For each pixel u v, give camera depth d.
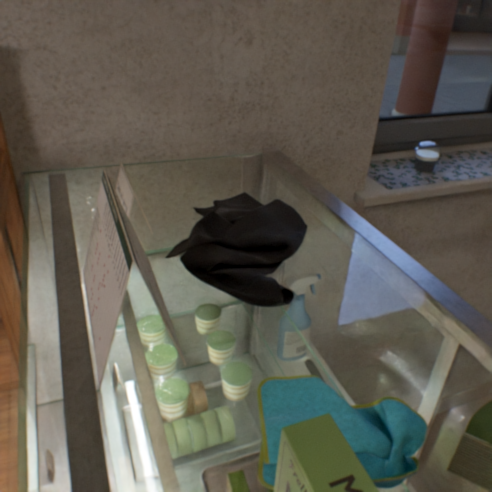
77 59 0.832
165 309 0.513
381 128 1.407
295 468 0.282
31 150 0.880
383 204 1.228
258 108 1.006
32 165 0.894
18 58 0.796
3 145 0.828
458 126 1.517
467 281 1.620
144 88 0.899
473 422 0.366
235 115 0.994
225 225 0.662
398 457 0.376
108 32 0.829
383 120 1.439
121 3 0.813
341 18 0.975
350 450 0.283
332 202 0.812
